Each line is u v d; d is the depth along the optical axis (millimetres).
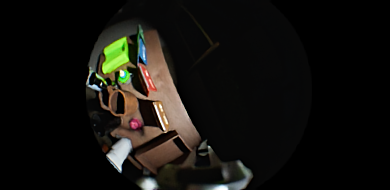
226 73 690
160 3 1158
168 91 434
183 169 59
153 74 398
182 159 315
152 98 371
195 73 991
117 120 181
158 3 1198
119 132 191
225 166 67
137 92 325
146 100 349
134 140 239
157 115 260
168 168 65
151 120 339
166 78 442
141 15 843
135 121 261
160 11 1223
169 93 435
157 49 434
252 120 790
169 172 55
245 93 719
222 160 953
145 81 256
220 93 904
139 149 229
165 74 442
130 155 172
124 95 169
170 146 345
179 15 1353
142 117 313
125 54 233
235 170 50
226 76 744
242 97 669
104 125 71
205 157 448
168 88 437
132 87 310
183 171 55
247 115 722
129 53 306
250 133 736
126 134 219
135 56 335
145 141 278
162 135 349
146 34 387
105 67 144
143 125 304
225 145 1058
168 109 410
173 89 454
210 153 136
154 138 316
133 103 229
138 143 247
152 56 408
